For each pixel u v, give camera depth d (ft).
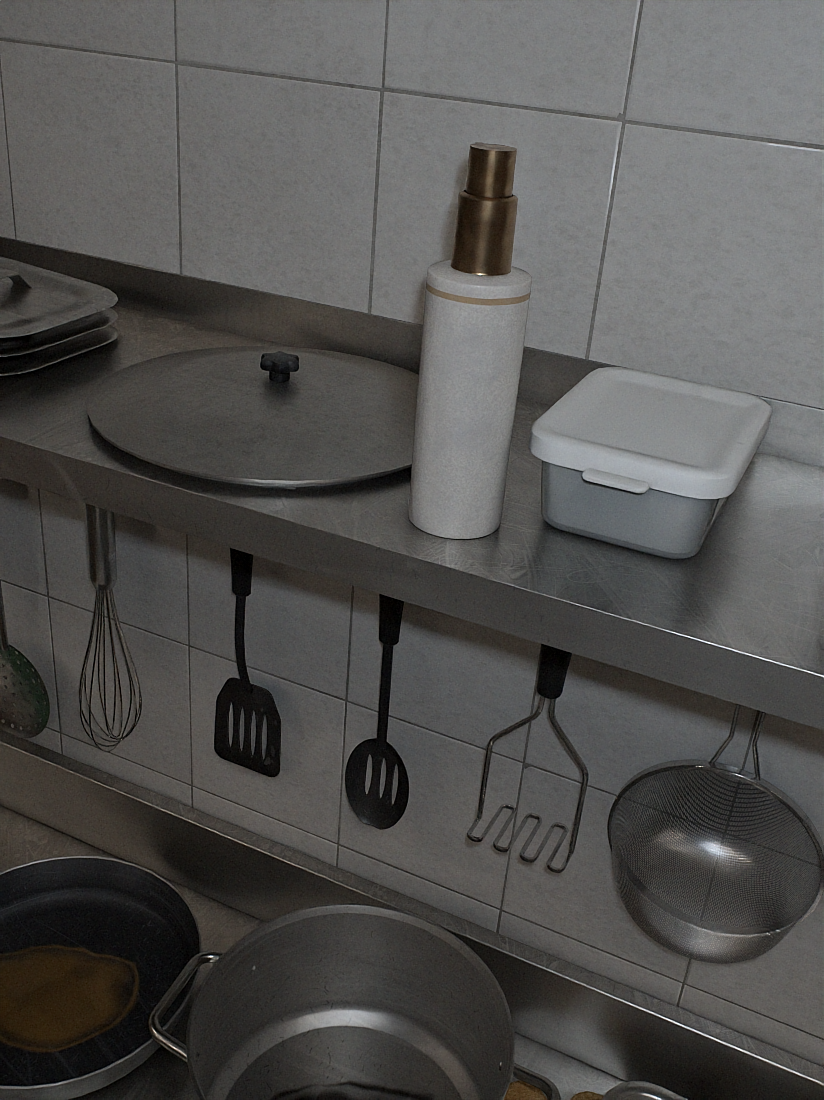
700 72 2.306
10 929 3.788
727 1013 3.282
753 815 2.808
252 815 3.845
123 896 3.911
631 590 1.930
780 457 2.541
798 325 2.424
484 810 3.376
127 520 3.538
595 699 3.041
